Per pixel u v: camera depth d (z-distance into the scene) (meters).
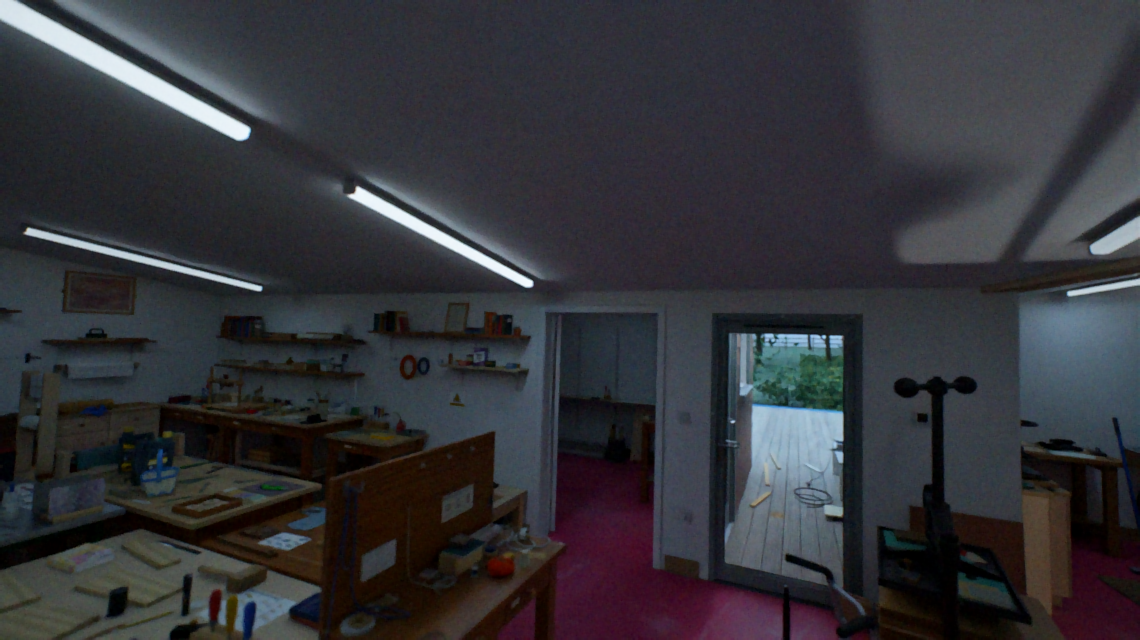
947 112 1.481
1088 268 2.606
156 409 5.445
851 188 1.991
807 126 1.606
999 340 3.055
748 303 3.668
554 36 1.313
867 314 3.348
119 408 5.253
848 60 1.306
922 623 2.306
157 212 3.168
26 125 2.146
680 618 3.187
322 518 2.721
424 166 2.146
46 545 3.014
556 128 1.749
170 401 5.666
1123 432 4.898
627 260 3.230
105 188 2.822
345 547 1.599
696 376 3.800
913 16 1.156
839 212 2.222
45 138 2.254
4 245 4.598
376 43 1.407
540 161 2.000
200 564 2.186
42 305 4.891
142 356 5.605
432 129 1.836
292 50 1.475
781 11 1.170
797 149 1.744
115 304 5.379
